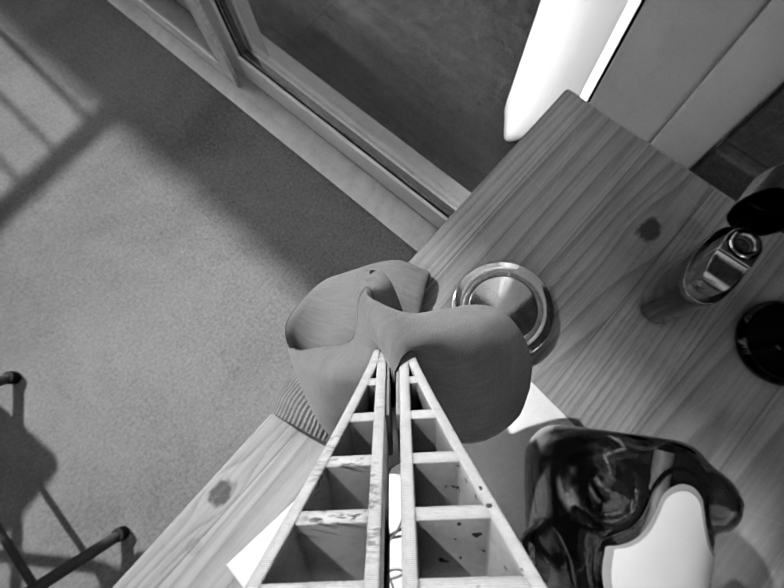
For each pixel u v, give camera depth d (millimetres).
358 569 103
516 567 86
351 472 110
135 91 1205
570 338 261
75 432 1017
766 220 227
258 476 253
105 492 986
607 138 287
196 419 1010
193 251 1097
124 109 1194
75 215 1134
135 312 1071
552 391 255
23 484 998
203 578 244
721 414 248
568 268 270
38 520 980
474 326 169
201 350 1043
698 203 275
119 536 943
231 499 252
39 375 1050
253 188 1125
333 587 84
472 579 83
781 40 289
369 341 159
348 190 1109
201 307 1065
